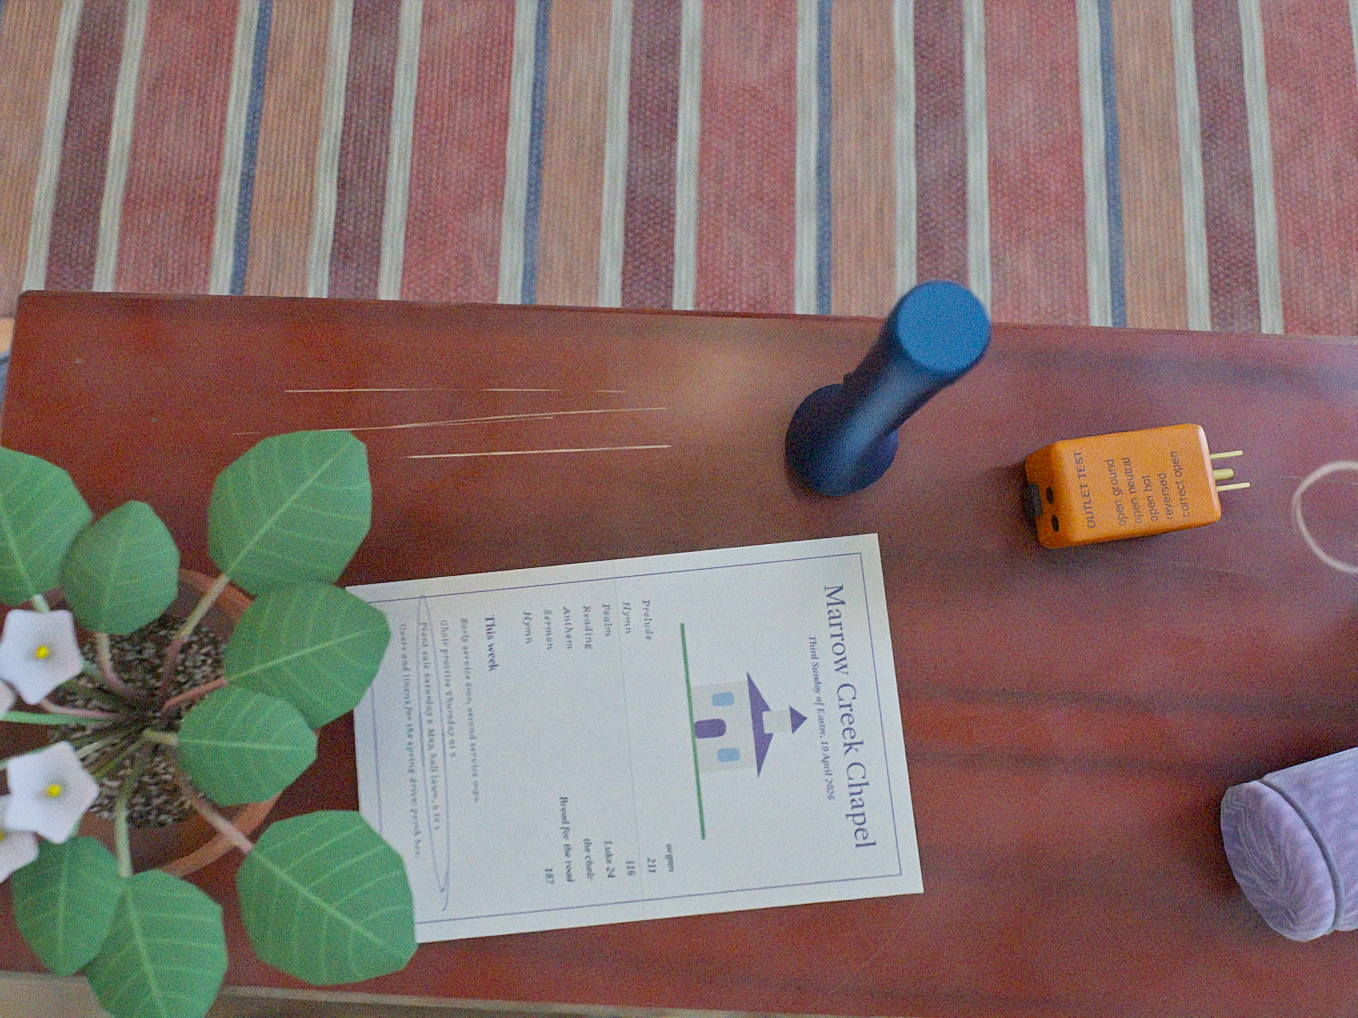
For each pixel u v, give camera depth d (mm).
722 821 379
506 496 398
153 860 319
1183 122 1239
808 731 384
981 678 387
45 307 410
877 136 1238
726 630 389
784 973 373
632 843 379
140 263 1222
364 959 285
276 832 288
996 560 393
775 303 1210
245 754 285
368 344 407
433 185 1233
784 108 1244
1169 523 362
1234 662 387
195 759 285
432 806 381
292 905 284
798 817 379
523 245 1222
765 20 1260
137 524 296
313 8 1267
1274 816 337
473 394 404
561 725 385
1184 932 374
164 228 1228
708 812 380
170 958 281
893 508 396
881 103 1244
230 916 377
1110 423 400
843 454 359
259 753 285
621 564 392
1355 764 347
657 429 401
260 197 1233
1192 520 362
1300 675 387
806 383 403
